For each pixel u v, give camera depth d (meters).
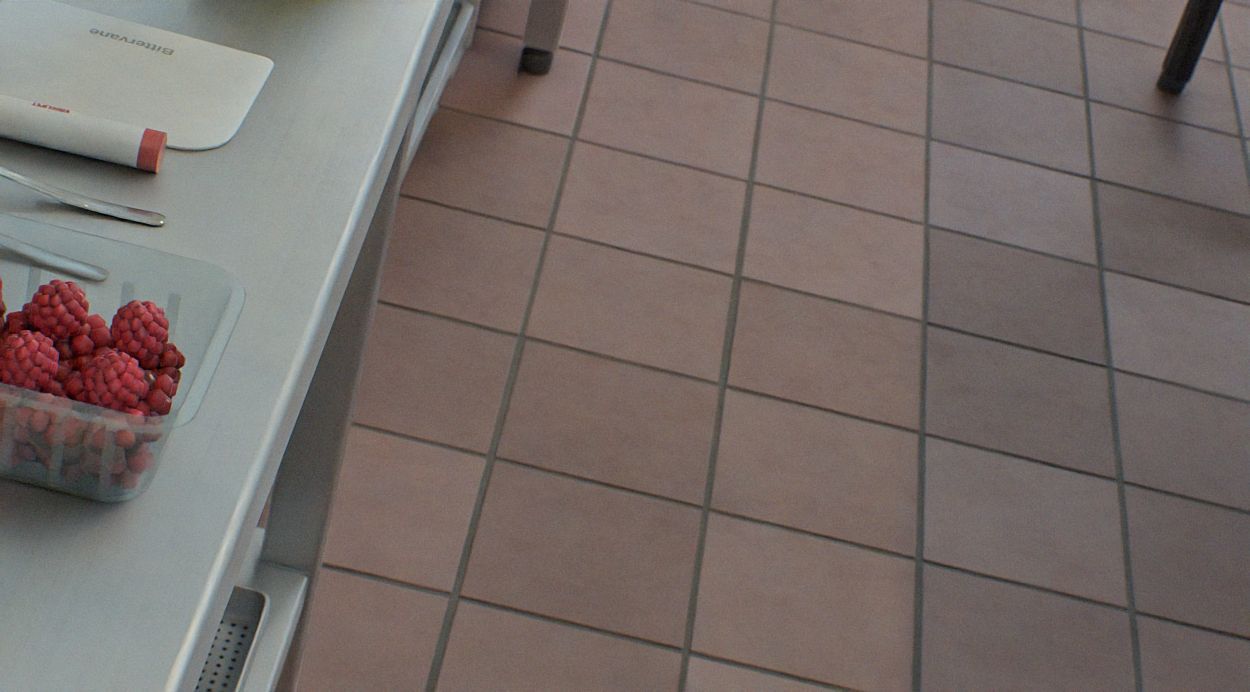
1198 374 2.678
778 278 2.650
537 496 2.266
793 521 2.318
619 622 2.152
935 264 2.743
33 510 0.839
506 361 2.423
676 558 2.238
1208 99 3.219
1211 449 2.567
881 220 2.794
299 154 1.053
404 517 2.202
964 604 2.274
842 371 2.535
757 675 2.135
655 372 2.462
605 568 2.205
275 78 1.099
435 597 2.126
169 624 0.809
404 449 2.279
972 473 2.441
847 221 2.776
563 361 2.444
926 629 2.234
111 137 1.006
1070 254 2.824
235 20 1.132
